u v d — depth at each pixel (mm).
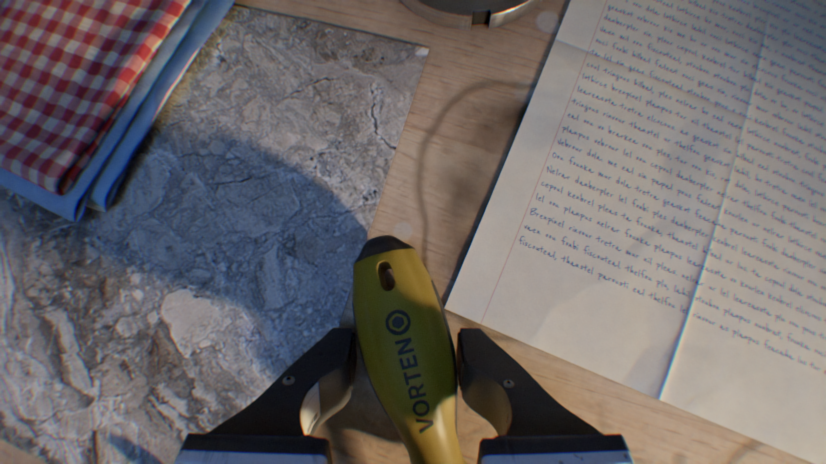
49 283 227
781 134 222
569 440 131
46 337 222
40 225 233
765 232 213
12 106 227
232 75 242
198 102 240
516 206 222
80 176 215
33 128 223
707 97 227
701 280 211
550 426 147
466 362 177
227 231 227
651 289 212
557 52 235
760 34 232
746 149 221
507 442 131
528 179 224
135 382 216
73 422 214
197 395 213
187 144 236
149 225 229
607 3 239
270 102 237
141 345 219
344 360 177
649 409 203
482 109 232
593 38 236
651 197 219
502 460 126
